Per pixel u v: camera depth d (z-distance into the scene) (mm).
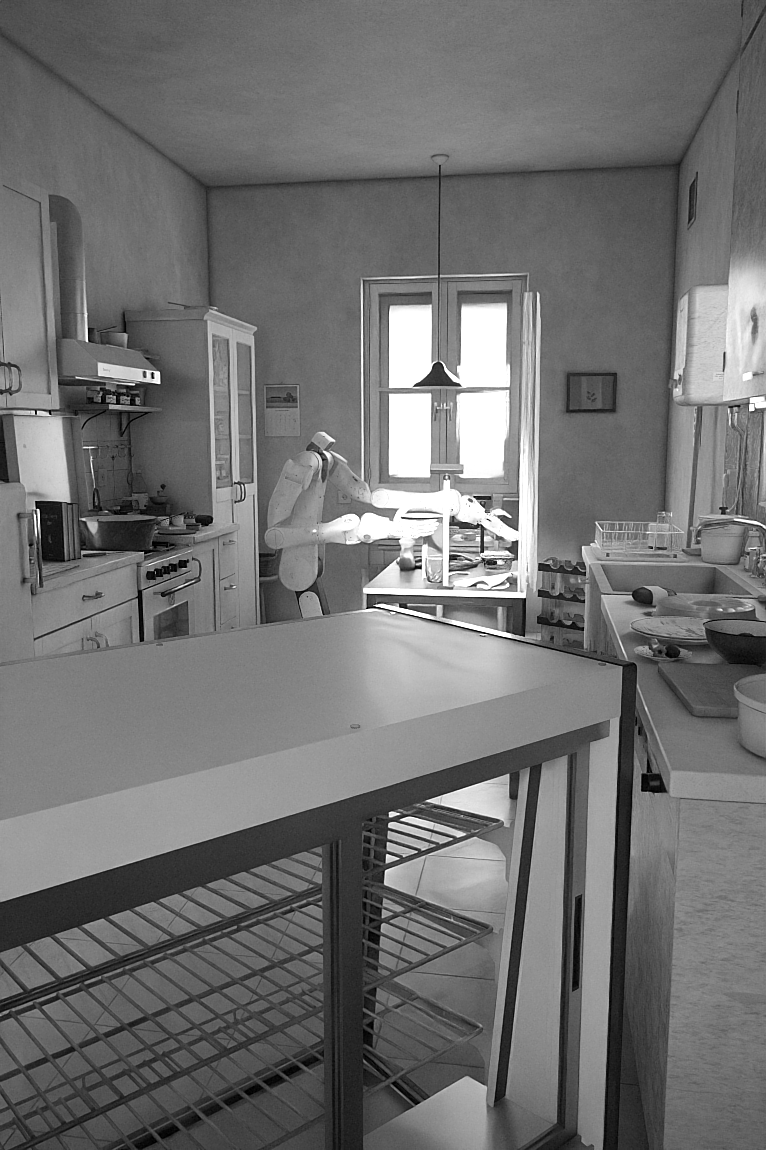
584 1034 1347
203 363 4766
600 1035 1322
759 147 1997
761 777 1251
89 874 796
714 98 4367
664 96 4352
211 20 3551
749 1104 1320
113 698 1088
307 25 3595
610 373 5676
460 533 5661
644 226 5540
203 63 3962
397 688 1130
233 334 5137
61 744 926
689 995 1311
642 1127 1818
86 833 790
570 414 5769
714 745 1373
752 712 1320
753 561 2972
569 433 5787
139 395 4705
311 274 5912
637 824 1806
